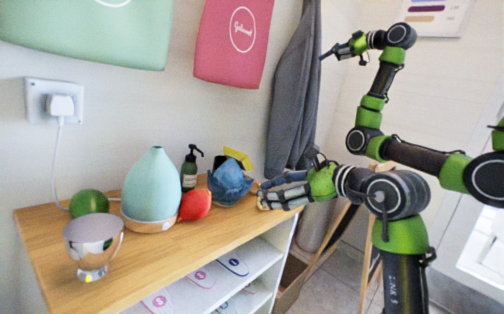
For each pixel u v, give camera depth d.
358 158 1.569
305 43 0.933
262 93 1.000
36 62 0.458
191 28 0.673
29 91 0.432
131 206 0.485
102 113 0.570
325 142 1.692
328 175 0.445
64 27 0.411
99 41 0.452
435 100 1.300
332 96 1.539
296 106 0.946
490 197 0.505
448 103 1.268
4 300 0.542
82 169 0.575
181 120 0.744
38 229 0.460
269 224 0.652
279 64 0.966
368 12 1.470
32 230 0.455
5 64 0.430
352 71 1.552
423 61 1.320
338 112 1.628
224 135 0.908
